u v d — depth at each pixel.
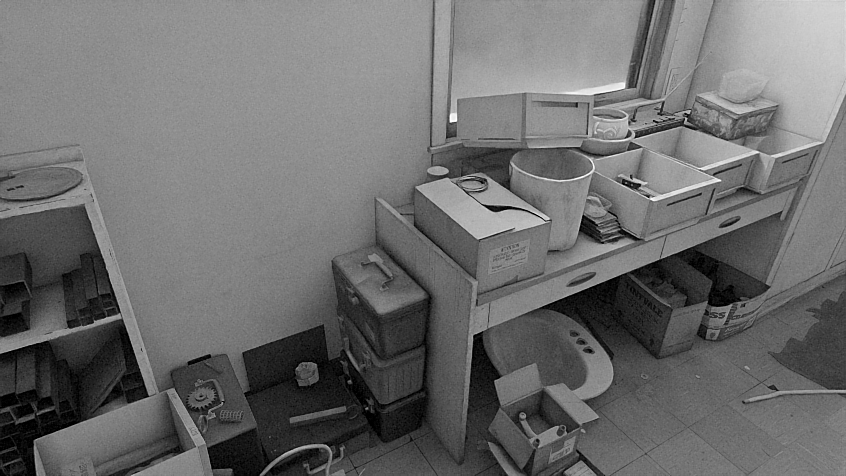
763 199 2.176
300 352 2.090
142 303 1.692
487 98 1.788
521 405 1.834
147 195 1.554
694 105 2.300
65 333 1.364
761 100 2.282
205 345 1.875
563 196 1.659
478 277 1.537
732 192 2.157
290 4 1.520
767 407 2.175
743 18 2.325
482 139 1.829
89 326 1.387
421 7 1.723
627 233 1.886
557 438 1.752
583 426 2.074
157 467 1.286
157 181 1.551
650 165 2.100
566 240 1.763
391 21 1.693
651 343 2.402
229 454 1.627
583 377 2.078
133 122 1.453
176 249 1.669
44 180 1.276
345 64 1.679
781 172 2.131
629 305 2.493
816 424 2.110
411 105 1.865
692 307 2.284
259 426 1.888
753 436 2.055
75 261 1.523
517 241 1.546
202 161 1.589
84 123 1.398
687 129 2.304
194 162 1.579
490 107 1.782
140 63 1.401
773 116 2.320
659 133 2.260
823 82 2.138
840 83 2.092
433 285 1.728
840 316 2.662
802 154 2.135
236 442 1.620
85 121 1.397
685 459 1.962
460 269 1.576
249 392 2.064
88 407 1.527
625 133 2.101
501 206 1.647
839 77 2.090
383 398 1.855
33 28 1.264
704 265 2.718
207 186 1.630
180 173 1.573
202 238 1.695
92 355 1.671
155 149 1.510
